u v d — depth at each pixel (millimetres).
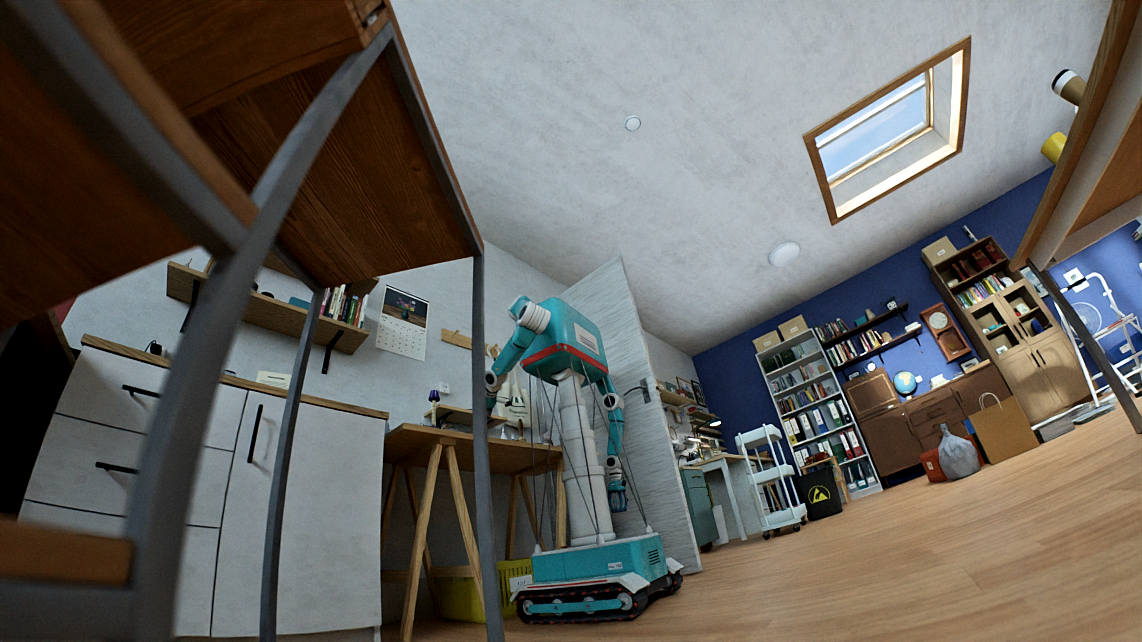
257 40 329
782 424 4208
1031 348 2687
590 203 2861
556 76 1977
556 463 1917
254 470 791
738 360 5173
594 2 1652
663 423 2006
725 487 3505
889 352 3913
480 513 611
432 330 2182
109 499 496
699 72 2066
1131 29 304
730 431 4919
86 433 502
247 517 727
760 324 5122
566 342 1525
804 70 2091
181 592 534
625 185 2764
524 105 2098
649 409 2091
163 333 1043
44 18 65
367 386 1700
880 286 4184
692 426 4506
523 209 2795
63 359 545
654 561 1172
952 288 3394
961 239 3637
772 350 4660
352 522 936
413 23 1565
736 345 5263
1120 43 331
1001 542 535
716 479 3591
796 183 2969
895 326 3944
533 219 2899
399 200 758
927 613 412
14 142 98
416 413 1854
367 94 553
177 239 194
